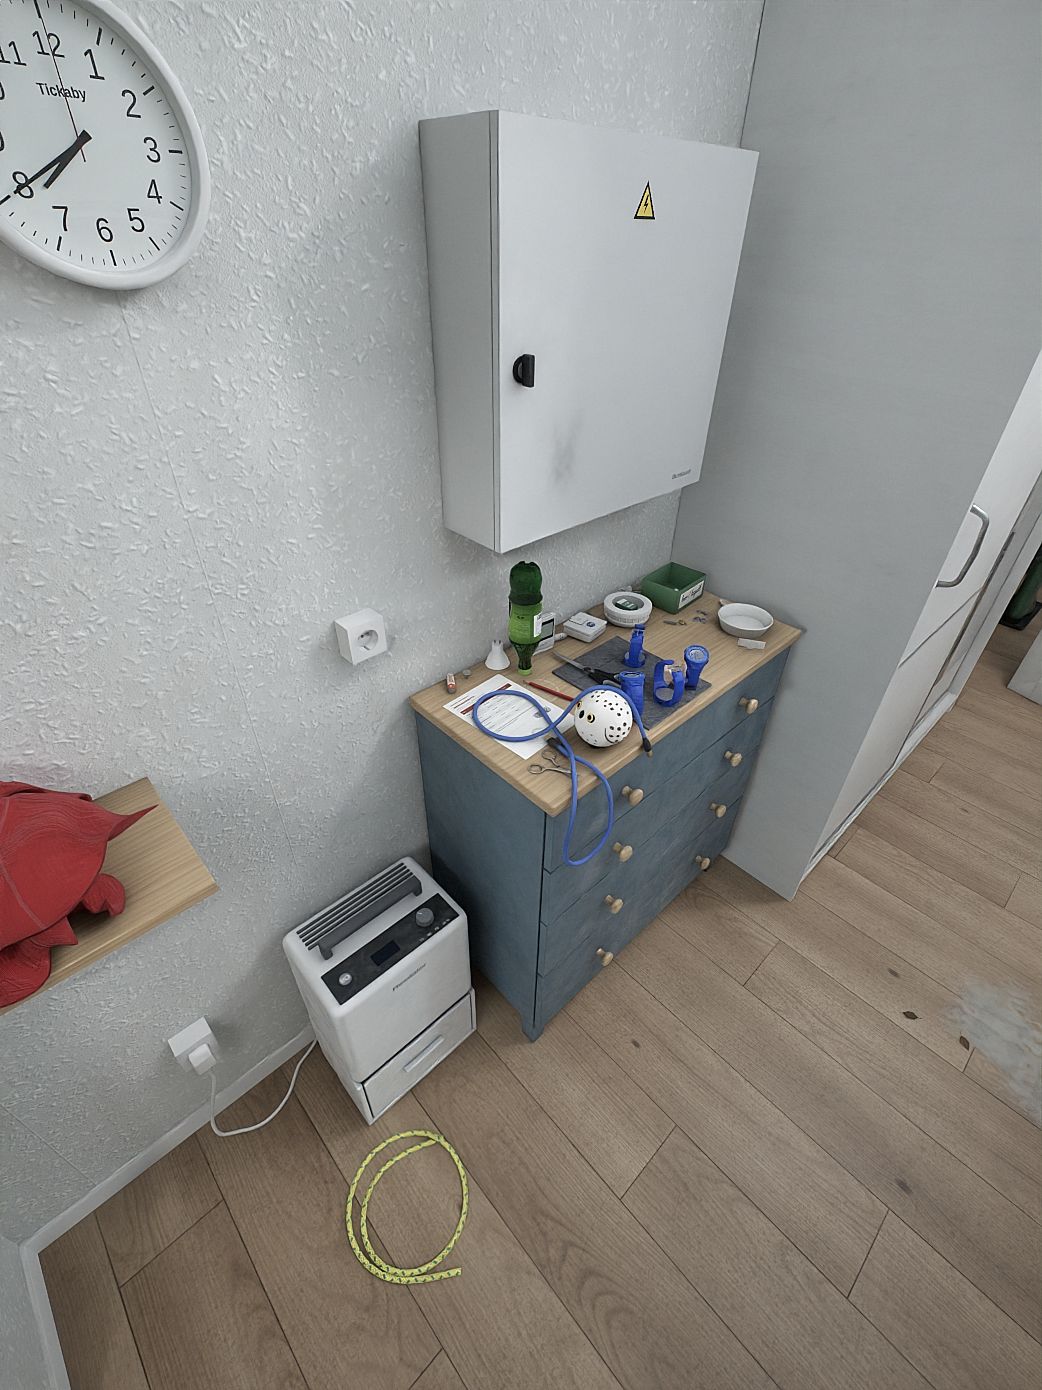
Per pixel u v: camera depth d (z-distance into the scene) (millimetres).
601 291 892
